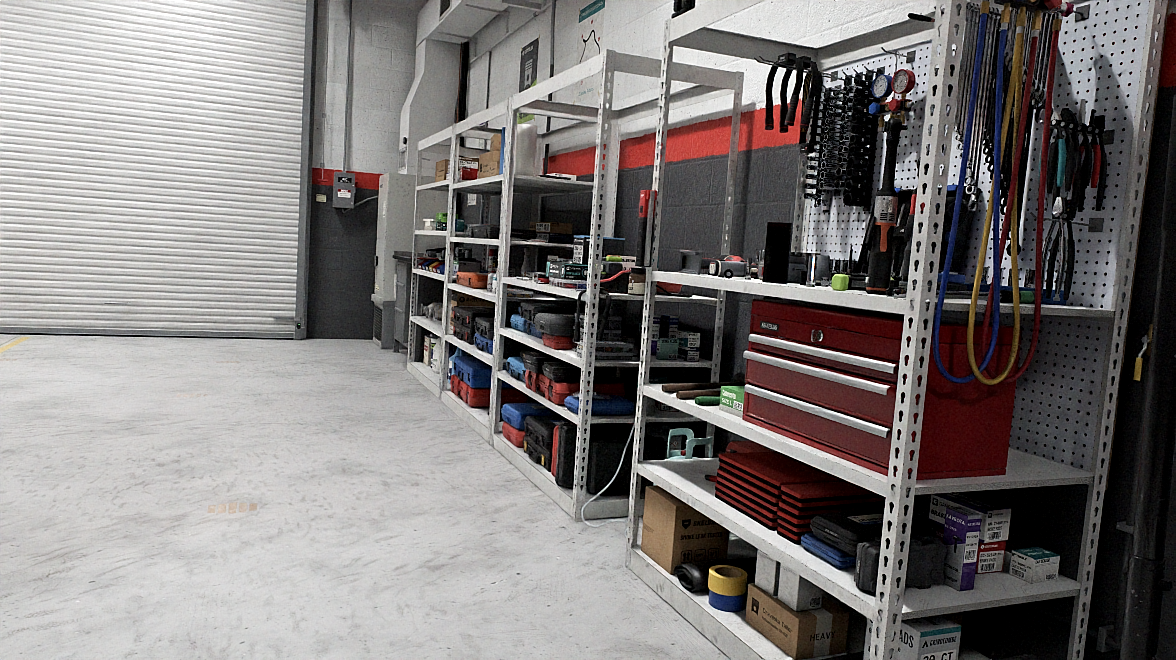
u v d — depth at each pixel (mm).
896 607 1705
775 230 2219
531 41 6130
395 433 4546
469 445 4390
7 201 7137
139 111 7453
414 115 7777
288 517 3110
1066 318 2013
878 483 1735
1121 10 1907
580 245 4281
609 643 2284
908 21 2496
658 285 3661
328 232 8244
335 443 4245
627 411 3383
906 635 1809
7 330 7221
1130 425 1930
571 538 3089
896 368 1749
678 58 4017
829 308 2015
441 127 7884
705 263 2700
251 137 7827
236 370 6183
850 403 1860
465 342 5159
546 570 2769
